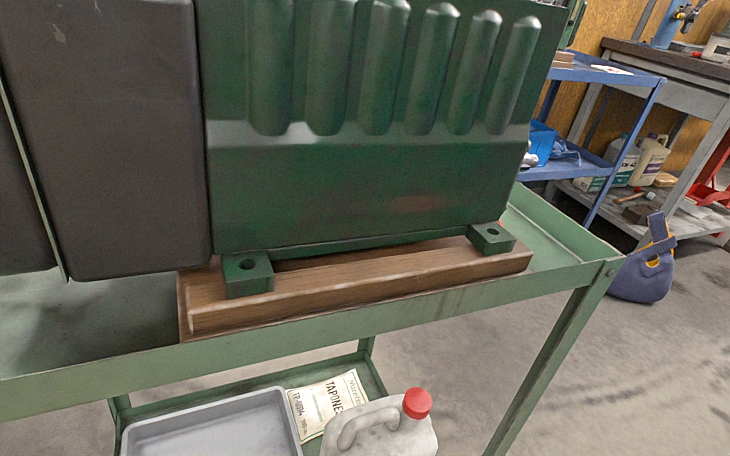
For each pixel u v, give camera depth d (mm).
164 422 817
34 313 279
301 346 283
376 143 277
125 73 191
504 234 358
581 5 1320
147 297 307
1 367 243
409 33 249
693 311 1711
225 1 202
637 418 1212
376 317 299
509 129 325
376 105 262
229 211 260
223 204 255
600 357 1399
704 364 1452
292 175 264
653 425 1200
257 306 267
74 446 908
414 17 245
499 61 287
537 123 1533
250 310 266
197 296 259
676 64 1581
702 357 1481
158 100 203
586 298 420
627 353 1437
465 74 278
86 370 221
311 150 259
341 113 258
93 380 226
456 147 307
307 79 239
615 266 406
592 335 1487
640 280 1633
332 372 1028
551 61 306
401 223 328
